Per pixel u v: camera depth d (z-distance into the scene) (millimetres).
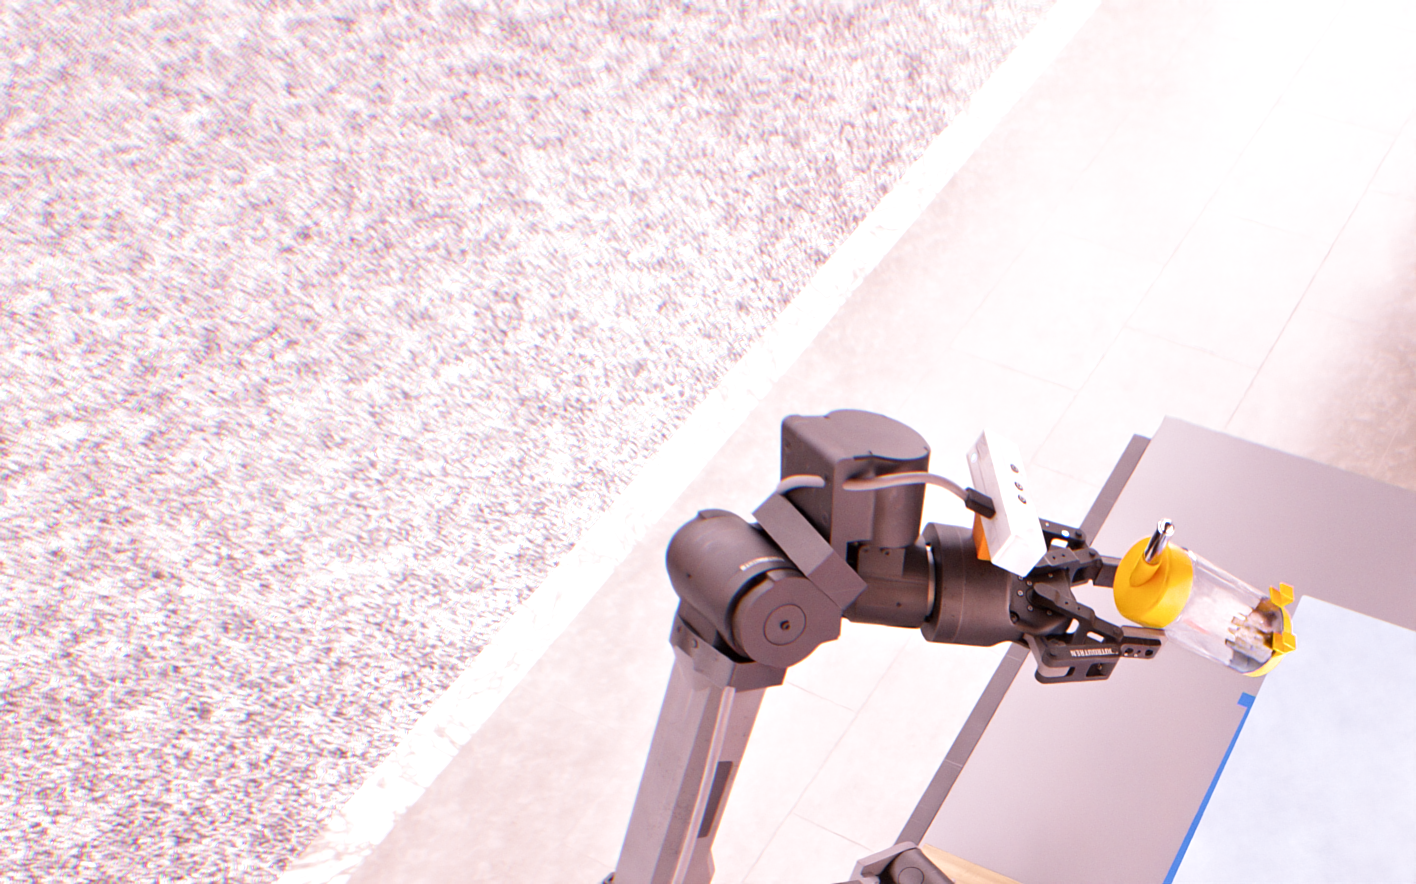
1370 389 2345
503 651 2097
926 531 528
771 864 1875
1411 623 1111
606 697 2041
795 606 445
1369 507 1181
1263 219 2609
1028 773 1044
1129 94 2850
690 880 542
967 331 2463
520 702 2041
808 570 437
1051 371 2397
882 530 466
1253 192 2655
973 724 1074
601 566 2185
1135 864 998
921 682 2036
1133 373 2387
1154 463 1219
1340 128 2760
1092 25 2998
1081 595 1139
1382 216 2601
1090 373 2391
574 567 2186
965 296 2516
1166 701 1077
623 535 2220
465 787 1961
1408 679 1079
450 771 1977
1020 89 2875
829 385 2397
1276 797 1024
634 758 1979
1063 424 2324
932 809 1033
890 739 1982
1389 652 1094
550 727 2014
